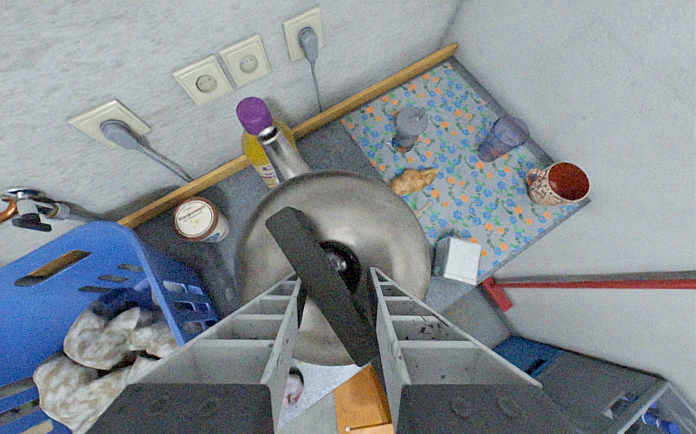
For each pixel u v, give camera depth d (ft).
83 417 1.376
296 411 1.698
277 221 0.346
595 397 2.634
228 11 1.297
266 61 1.628
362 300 0.436
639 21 1.402
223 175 2.093
